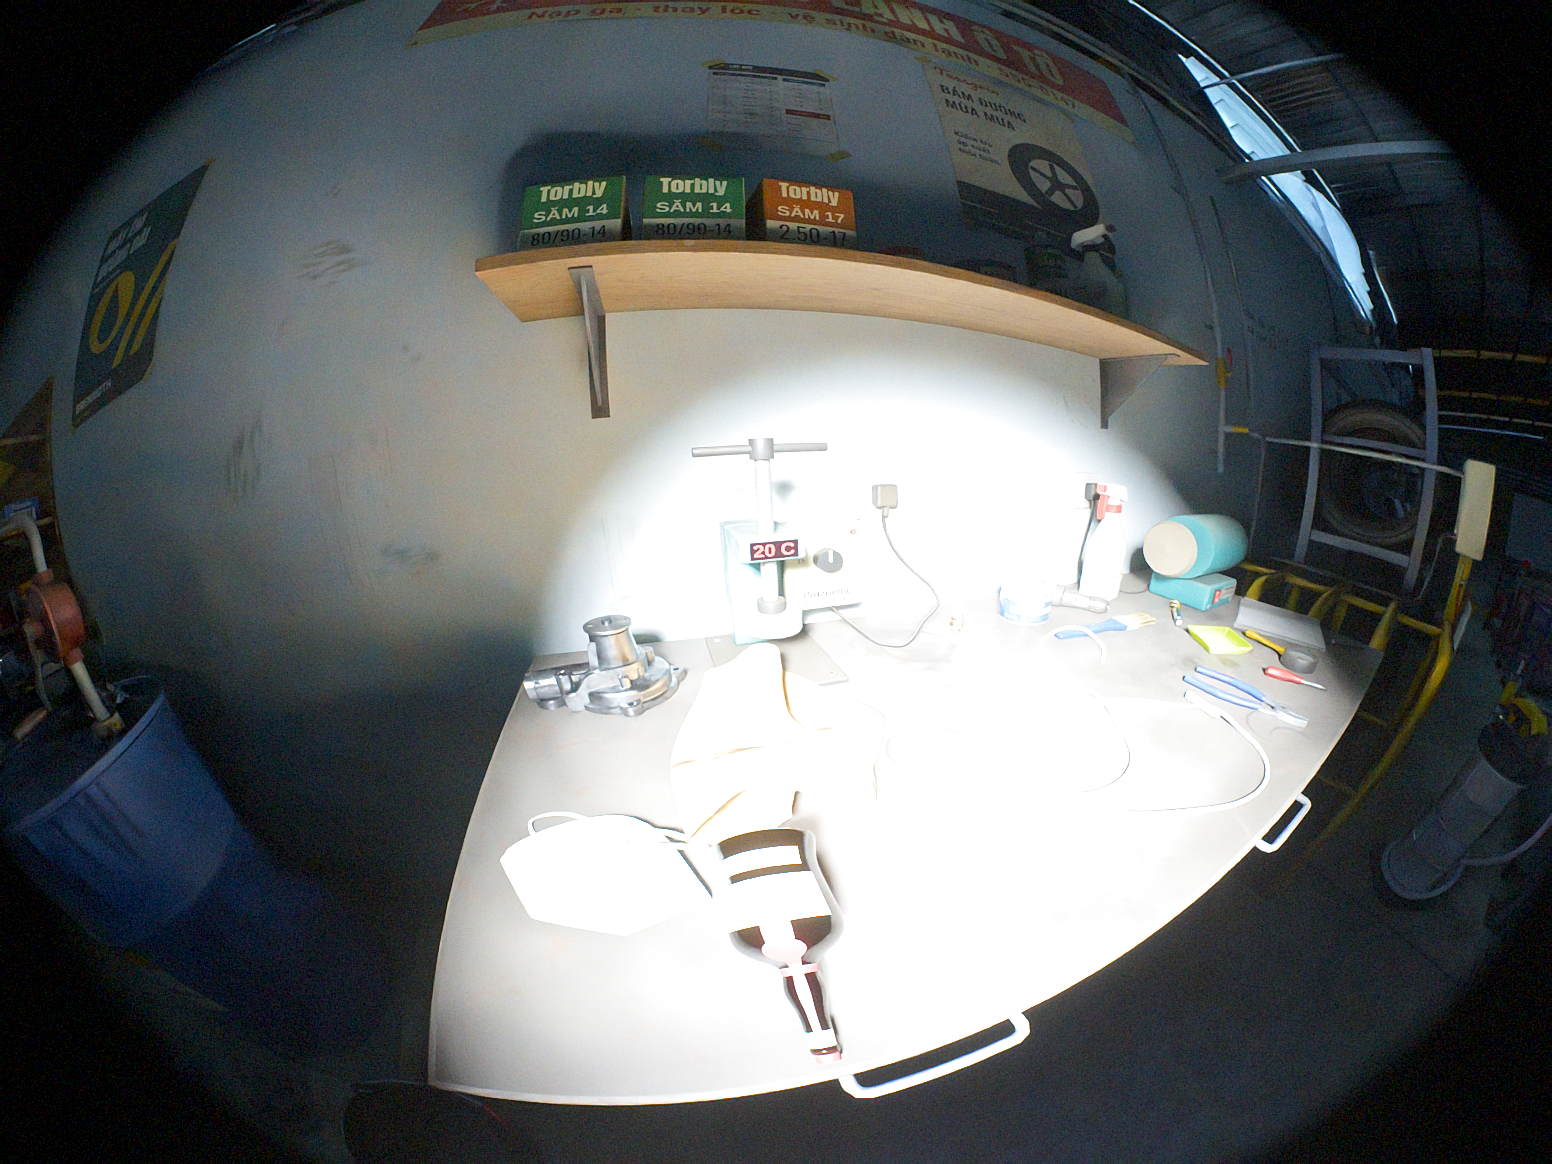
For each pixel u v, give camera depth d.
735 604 0.598
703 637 0.673
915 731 0.426
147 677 0.322
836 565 0.587
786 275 0.415
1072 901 0.205
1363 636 0.733
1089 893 0.208
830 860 0.276
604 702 0.469
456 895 0.213
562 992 0.154
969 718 0.439
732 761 0.331
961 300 0.480
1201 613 0.645
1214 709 0.361
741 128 0.401
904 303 0.512
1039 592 0.632
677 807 0.333
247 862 0.318
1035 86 0.392
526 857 0.254
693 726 0.440
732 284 0.437
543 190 0.281
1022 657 0.560
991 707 0.455
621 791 0.350
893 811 0.321
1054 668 0.523
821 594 0.614
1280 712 0.326
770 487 0.478
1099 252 0.508
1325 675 0.375
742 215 0.348
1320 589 0.696
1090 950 0.162
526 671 0.473
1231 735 0.328
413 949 0.583
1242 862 0.691
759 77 0.346
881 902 0.234
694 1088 0.098
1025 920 0.200
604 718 0.463
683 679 0.544
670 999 0.160
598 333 0.501
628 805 0.333
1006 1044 0.139
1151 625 0.619
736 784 0.292
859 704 0.445
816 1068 0.114
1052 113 0.442
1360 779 0.582
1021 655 0.566
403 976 0.481
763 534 0.493
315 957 0.311
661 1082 0.100
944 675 0.532
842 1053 0.124
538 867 0.247
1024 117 0.446
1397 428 0.507
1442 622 0.368
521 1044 0.108
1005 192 0.529
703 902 0.239
